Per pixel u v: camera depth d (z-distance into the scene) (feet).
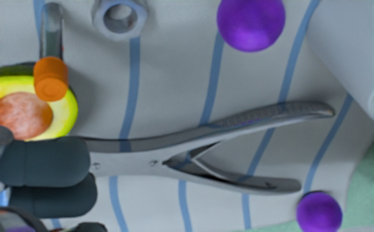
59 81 0.852
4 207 0.314
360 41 1.039
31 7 1.040
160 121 1.318
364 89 1.011
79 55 1.140
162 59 1.188
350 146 1.523
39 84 0.849
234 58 1.224
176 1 1.091
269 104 1.347
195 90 1.269
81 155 0.508
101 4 1.004
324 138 1.478
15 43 1.091
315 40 1.163
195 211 1.603
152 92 1.249
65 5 1.051
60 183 0.507
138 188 1.481
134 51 1.159
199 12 1.119
